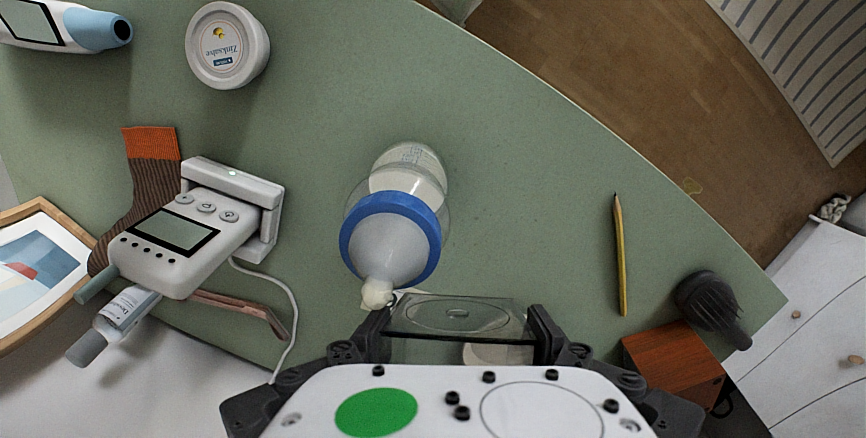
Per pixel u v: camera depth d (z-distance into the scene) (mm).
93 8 181
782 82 843
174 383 328
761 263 1266
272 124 240
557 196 270
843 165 989
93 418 243
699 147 1001
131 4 182
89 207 276
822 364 876
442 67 219
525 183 265
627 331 358
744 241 1203
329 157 254
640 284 320
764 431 1320
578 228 286
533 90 226
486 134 244
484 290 325
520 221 283
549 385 81
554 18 825
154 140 238
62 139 235
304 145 249
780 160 1000
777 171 1025
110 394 270
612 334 360
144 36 196
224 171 244
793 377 949
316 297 333
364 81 224
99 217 283
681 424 77
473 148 250
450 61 217
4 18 164
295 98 230
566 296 329
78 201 272
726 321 330
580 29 836
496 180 264
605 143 245
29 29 167
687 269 310
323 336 364
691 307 312
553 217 281
